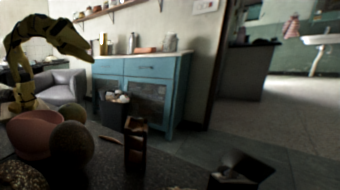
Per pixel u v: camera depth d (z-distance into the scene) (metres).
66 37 0.222
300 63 2.894
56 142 0.200
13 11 2.744
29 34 0.322
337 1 2.493
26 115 0.352
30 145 0.244
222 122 1.653
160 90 1.629
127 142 0.216
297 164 1.051
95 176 0.218
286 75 3.040
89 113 2.250
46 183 0.191
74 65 2.908
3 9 2.634
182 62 1.291
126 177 0.211
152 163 0.231
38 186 0.181
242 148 1.250
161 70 1.341
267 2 3.038
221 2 1.229
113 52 1.991
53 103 1.926
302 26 2.797
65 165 0.196
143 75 1.481
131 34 1.785
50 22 0.272
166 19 1.556
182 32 1.474
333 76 2.662
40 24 0.275
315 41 2.557
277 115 1.674
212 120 1.713
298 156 1.115
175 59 1.240
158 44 1.665
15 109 0.448
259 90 2.020
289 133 1.368
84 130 0.206
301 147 1.195
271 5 3.009
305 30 2.782
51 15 3.154
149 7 1.657
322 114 1.603
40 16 0.279
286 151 1.172
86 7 2.362
